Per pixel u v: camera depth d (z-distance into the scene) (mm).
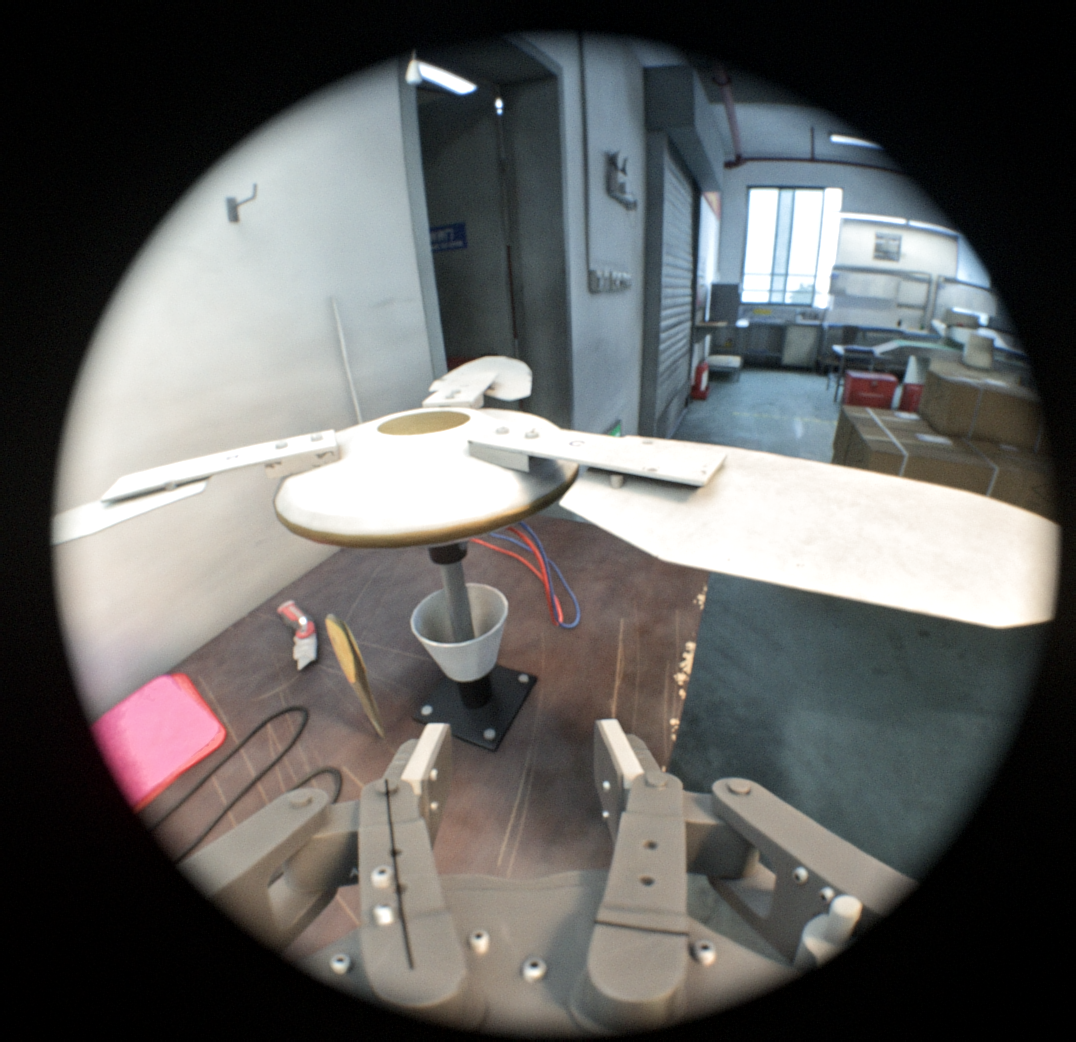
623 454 263
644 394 3164
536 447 281
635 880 63
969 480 1660
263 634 633
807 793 1181
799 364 7071
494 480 284
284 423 713
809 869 69
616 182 1889
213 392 591
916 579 172
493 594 485
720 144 3461
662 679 535
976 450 1776
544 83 1327
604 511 241
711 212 5707
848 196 6002
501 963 53
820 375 6776
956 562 172
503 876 349
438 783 118
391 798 93
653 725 478
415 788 104
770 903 82
